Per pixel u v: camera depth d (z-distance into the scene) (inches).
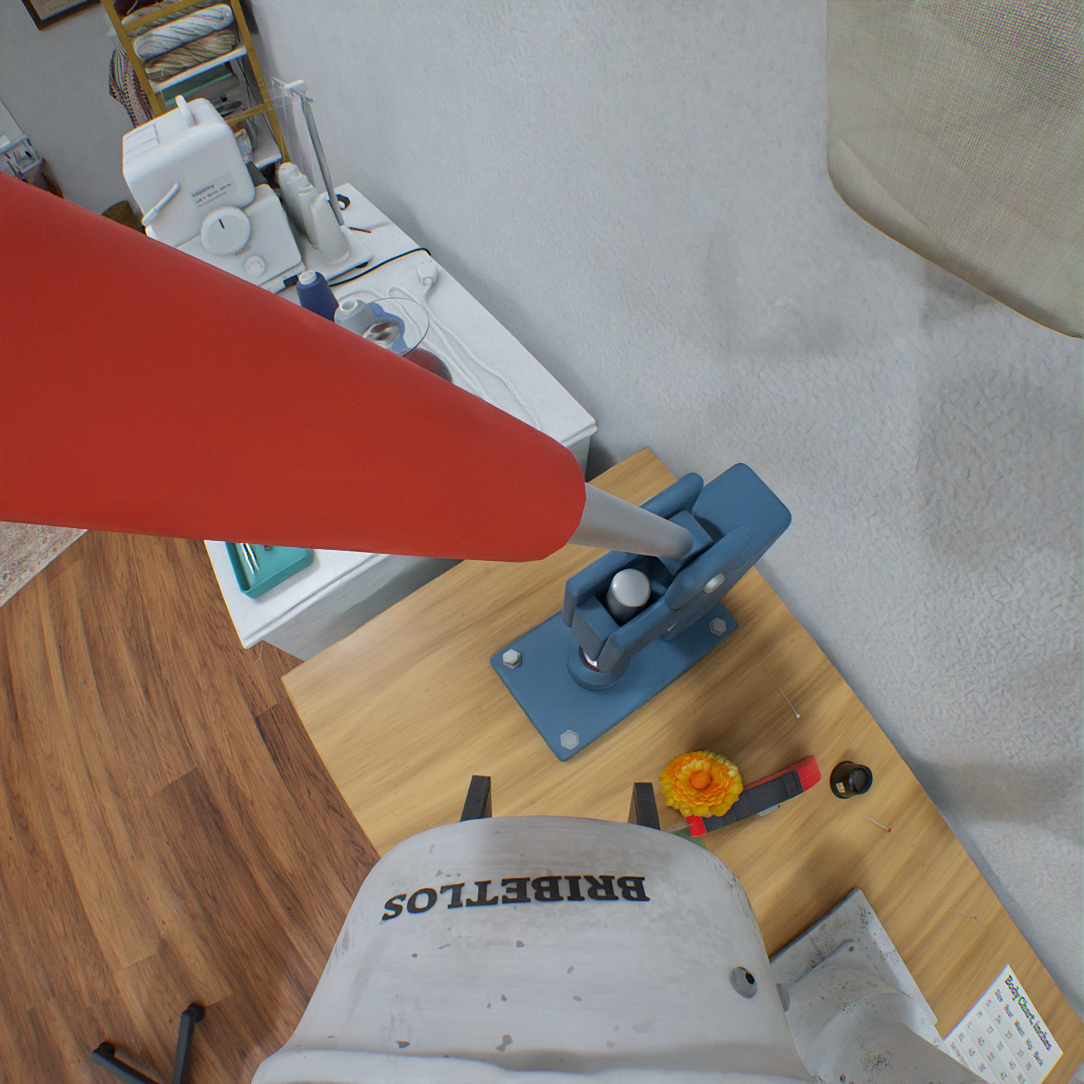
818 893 13.86
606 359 22.39
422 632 18.34
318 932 38.66
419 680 17.60
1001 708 11.47
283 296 27.76
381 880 2.82
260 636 19.29
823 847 14.59
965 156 3.31
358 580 21.81
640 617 10.27
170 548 56.43
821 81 7.34
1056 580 8.51
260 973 36.04
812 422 14.04
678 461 22.06
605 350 22.02
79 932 35.16
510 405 23.50
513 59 14.13
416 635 18.29
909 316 9.29
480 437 2.74
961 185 3.61
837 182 5.37
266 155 45.23
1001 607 10.41
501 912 2.32
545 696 16.75
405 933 2.25
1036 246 3.49
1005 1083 9.15
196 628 52.09
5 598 52.79
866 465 12.96
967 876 13.30
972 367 8.48
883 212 4.79
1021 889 12.47
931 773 15.79
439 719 17.03
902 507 12.42
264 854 41.87
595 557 19.49
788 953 12.68
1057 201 2.95
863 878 13.90
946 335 8.68
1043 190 2.97
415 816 15.58
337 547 2.42
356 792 15.87
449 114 19.86
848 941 12.53
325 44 25.10
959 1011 10.89
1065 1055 9.15
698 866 2.84
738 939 2.31
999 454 8.83
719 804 14.26
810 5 6.25
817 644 19.59
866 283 9.81
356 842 43.04
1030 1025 10.00
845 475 13.92
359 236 30.14
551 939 2.13
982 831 13.85
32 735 44.97
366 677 17.63
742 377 15.70
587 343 22.97
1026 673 10.21
